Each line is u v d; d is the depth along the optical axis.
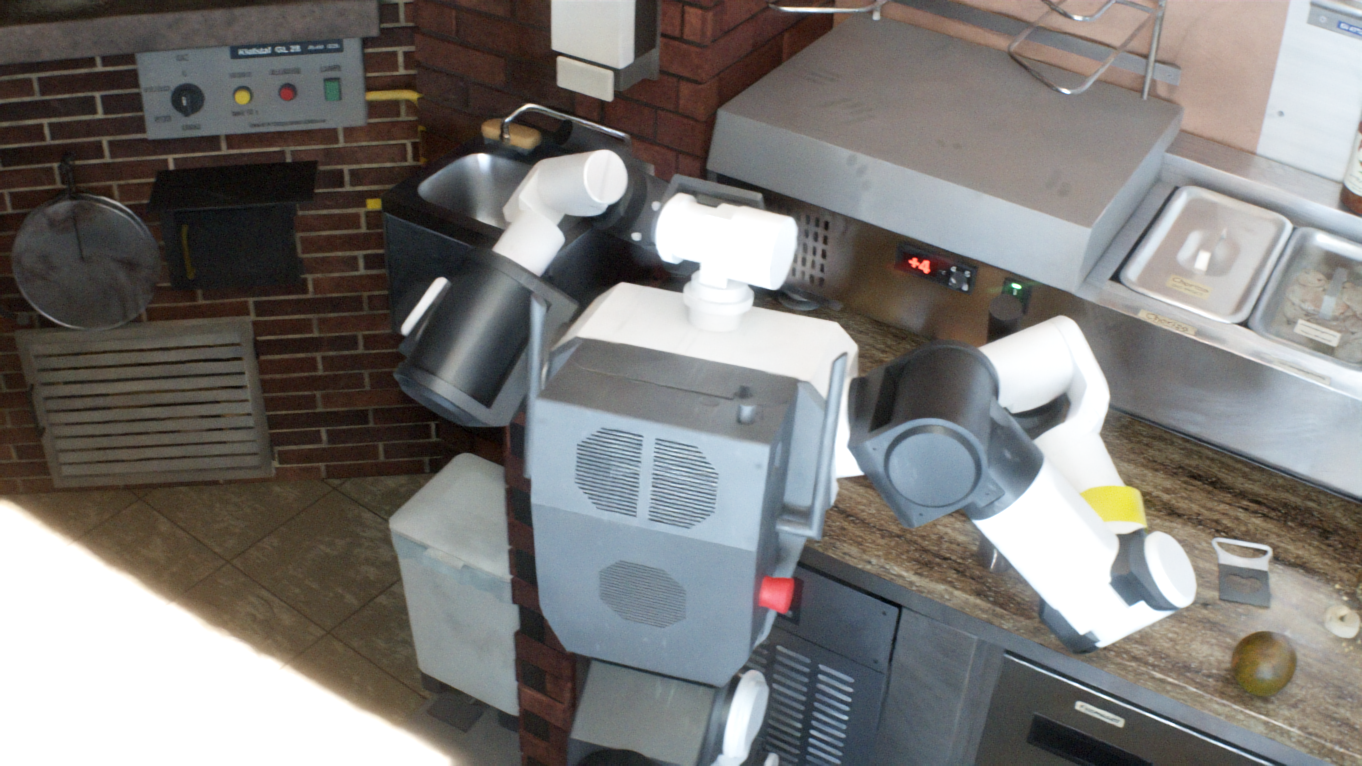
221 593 2.958
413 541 2.527
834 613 1.962
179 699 0.083
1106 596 1.389
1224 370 1.855
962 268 1.992
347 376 3.107
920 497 1.325
